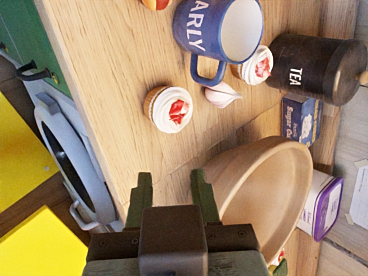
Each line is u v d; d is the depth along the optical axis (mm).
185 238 138
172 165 494
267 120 634
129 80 387
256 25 382
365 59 491
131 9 355
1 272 402
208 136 528
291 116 638
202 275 136
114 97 381
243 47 395
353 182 769
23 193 1262
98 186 751
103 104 375
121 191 443
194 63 412
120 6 346
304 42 507
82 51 336
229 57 391
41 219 413
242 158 428
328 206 726
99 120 379
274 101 626
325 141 755
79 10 319
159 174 482
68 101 519
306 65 491
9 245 396
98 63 352
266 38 537
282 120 664
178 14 384
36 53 540
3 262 399
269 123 643
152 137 445
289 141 461
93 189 752
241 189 626
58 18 308
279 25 548
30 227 407
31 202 1314
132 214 201
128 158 430
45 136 986
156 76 412
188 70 445
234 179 409
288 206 609
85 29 329
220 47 342
